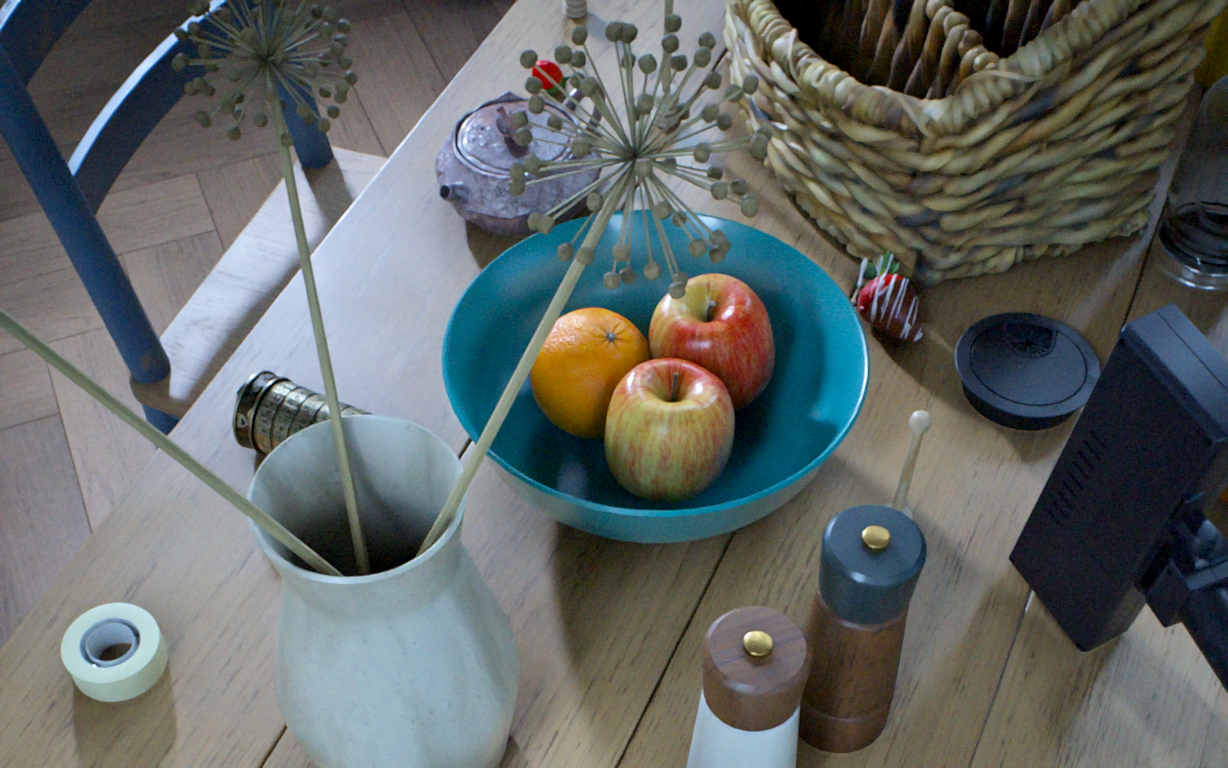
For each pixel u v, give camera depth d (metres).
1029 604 0.872
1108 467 0.751
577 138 0.403
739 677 0.656
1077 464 0.775
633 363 0.858
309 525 0.686
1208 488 0.716
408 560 0.765
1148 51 0.892
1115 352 0.705
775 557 0.885
